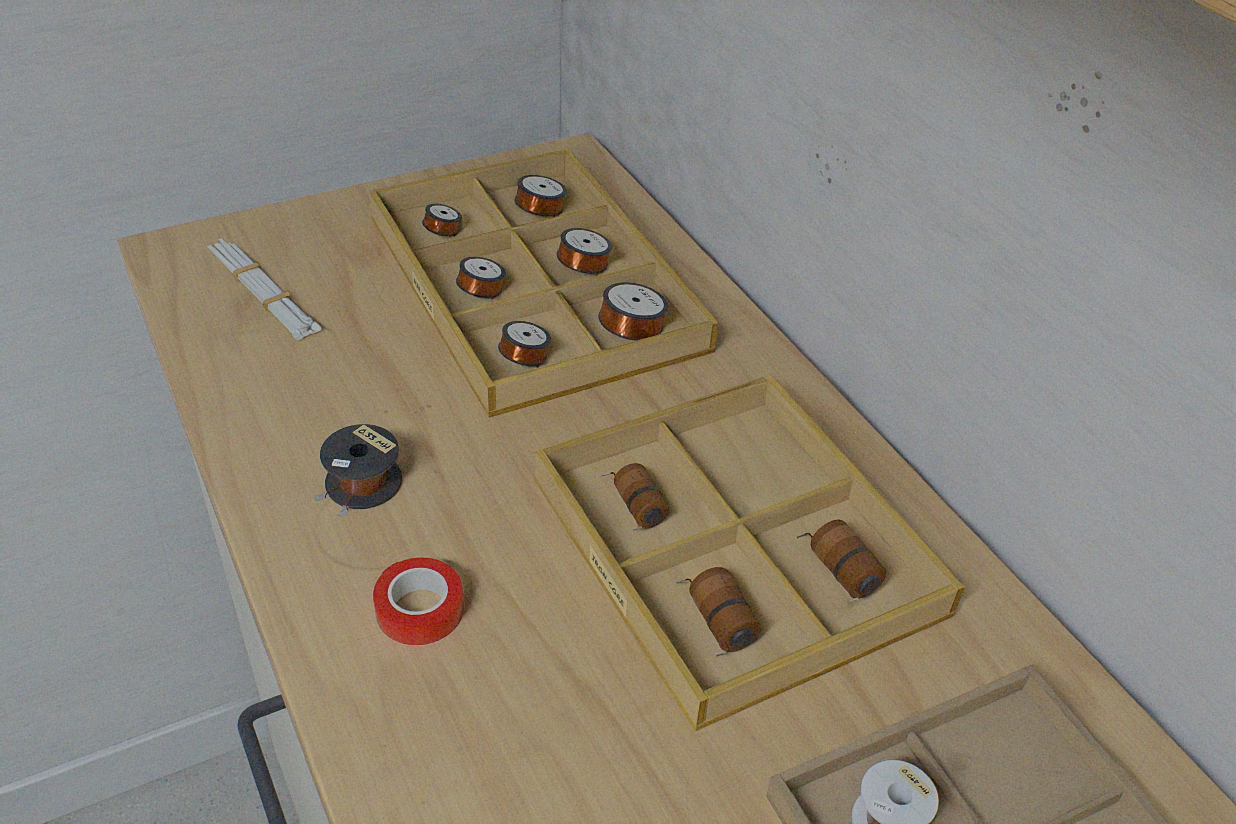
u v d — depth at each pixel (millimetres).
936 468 852
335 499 802
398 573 737
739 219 1000
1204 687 681
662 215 1077
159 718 1568
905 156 784
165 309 948
